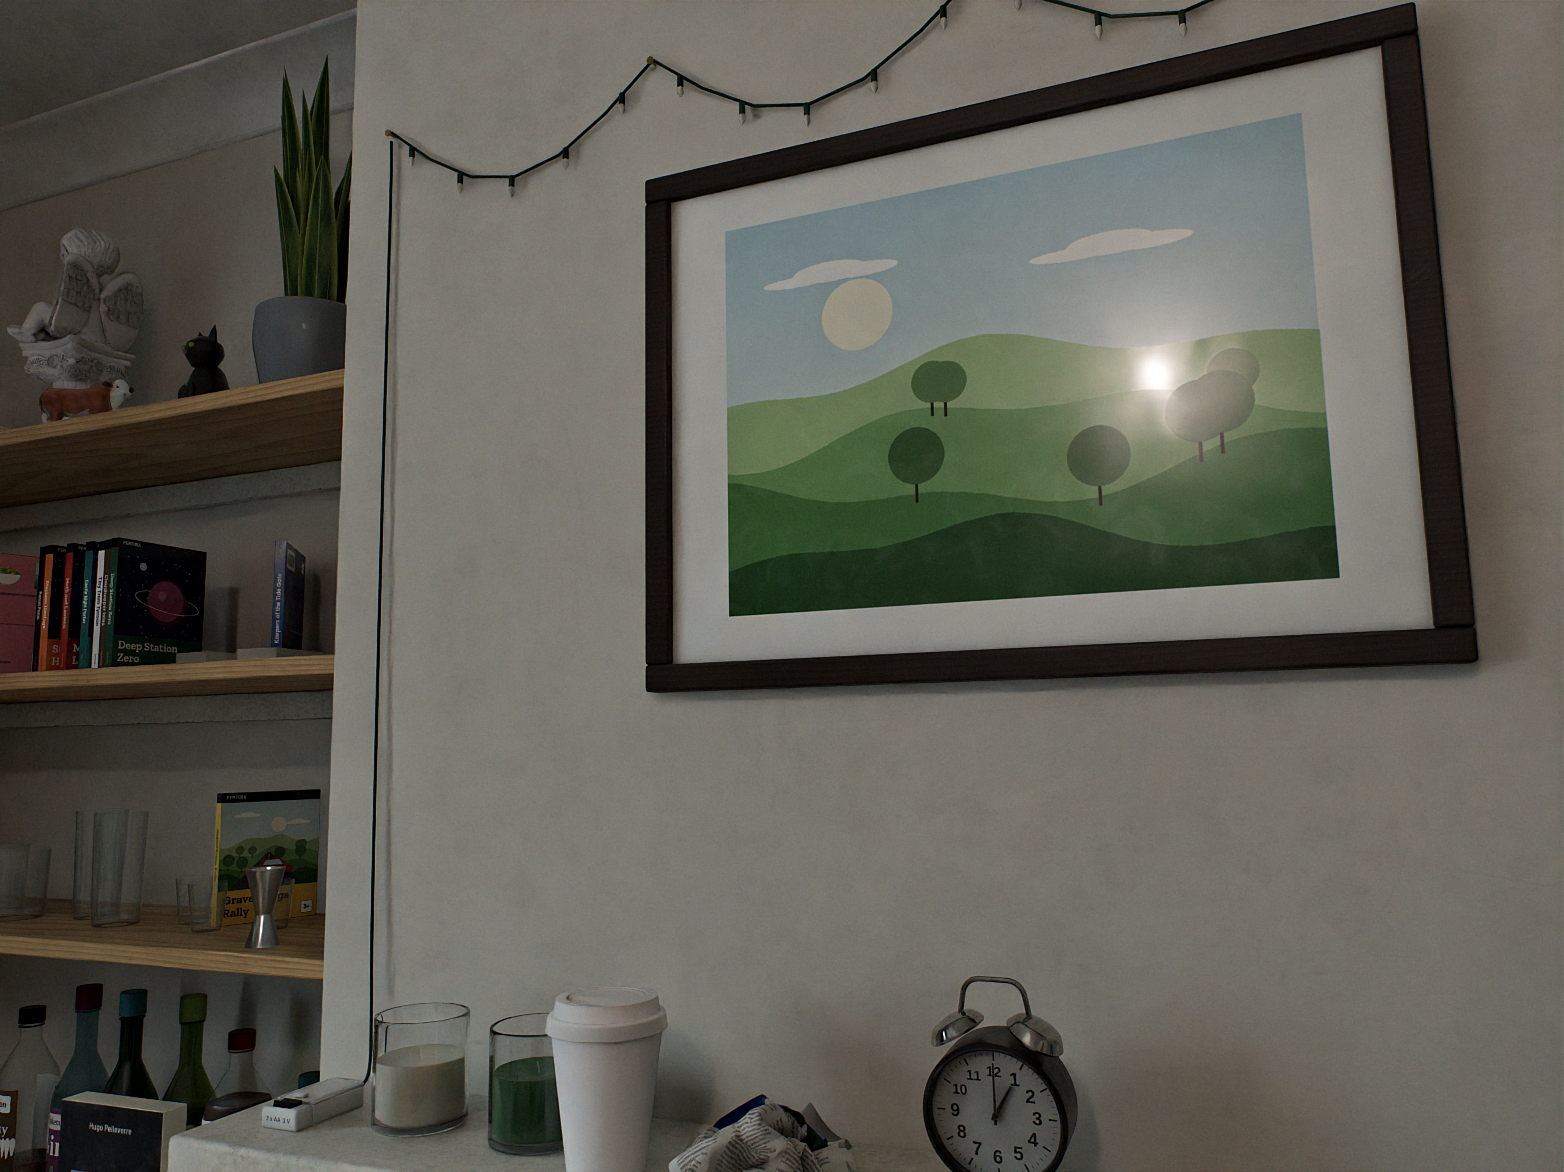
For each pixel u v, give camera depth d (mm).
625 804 1046
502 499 1139
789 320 1021
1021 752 912
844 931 952
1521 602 791
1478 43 841
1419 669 810
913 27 1022
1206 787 856
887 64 1028
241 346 1803
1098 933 874
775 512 1005
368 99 1273
